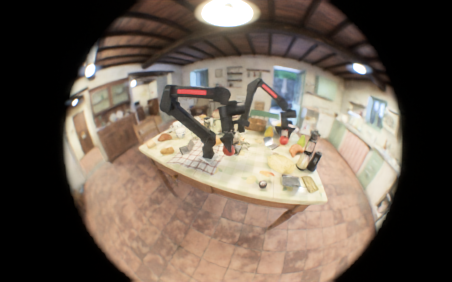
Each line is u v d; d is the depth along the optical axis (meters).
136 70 1.495
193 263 0.379
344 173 1.157
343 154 1.568
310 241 0.465
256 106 3.257
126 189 0.844
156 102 4.394
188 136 0.755
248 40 1.425
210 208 0.934
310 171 0.427
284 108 0.568
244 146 0.613
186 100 3.582
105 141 0.971
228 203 1.004
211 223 0.782
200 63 2.999
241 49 2.084
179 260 0.368
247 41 1.564
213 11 0.268
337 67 1.103
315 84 2.152
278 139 0.743
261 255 0.479
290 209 0.439
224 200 1.036
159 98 2.934
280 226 0.720
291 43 1.158
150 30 0.492
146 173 1.229
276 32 0.805
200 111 4.084
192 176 0.425
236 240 0.635
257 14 0.584
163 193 1.001
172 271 0.231
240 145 0.654
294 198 0.309
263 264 0.392
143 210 0.704
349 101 1.451
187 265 0.344
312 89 2.313
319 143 2.274
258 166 0.482
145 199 0.843
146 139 2.258
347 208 0.564
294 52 1.594
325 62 1.327
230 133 0.373
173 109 0.359
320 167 1.430
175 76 3.117
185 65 3.151
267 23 0.685
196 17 0.610
